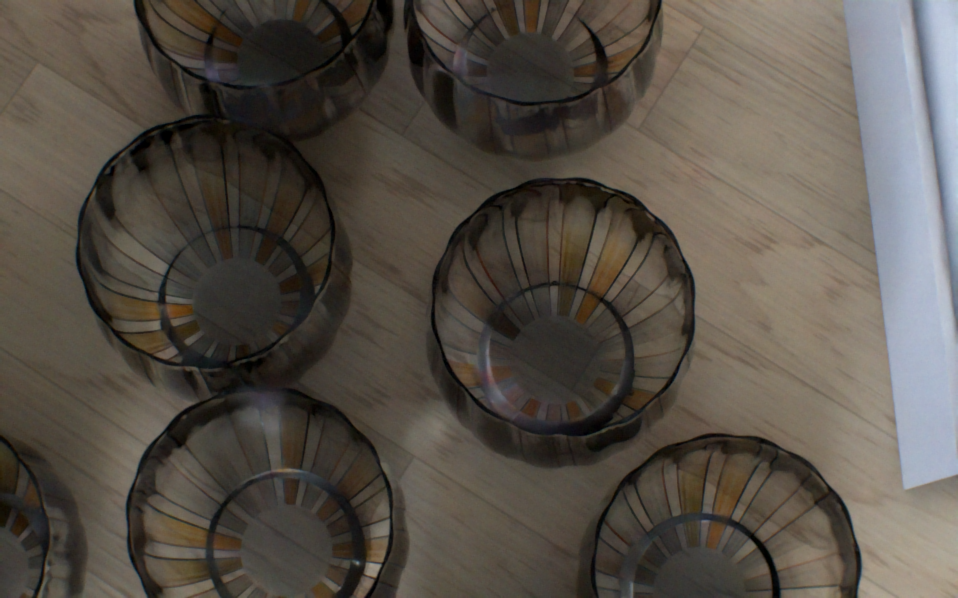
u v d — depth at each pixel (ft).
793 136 2.221
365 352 2.166
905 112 2.137
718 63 2.242
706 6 2.259
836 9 2.257
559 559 2.110
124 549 2.116
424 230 2.198
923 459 2.089
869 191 2.199
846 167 2.211
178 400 2.155
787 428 2.141
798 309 2.173
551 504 2.124
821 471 2.129
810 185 2.207
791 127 2.223
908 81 2.133
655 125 2.225
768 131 2.222
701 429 2.142
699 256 2.188
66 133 2.229
